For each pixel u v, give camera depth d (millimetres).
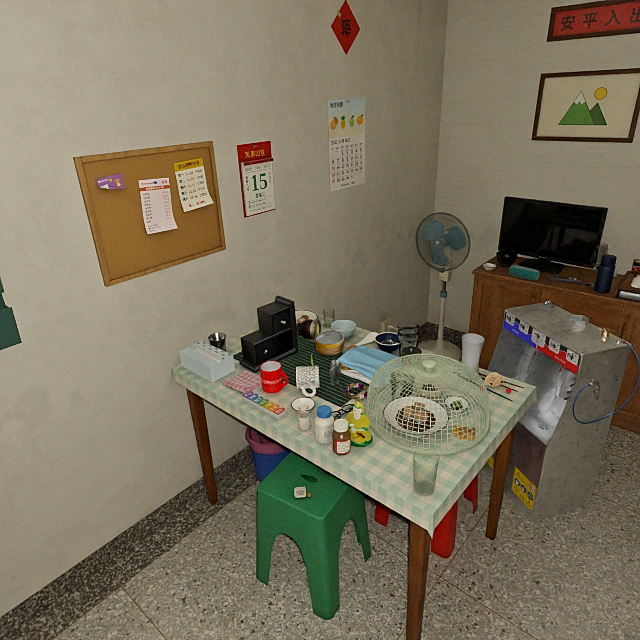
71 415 1734
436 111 3070
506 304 2837
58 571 1858
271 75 2020
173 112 1734
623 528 2080
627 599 1799
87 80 1496
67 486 1794
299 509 1655
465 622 1743
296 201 2322
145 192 1717
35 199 1470
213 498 2272
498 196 3052
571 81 2579
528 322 2050
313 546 1673
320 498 1694
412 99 2836
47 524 1773
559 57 2586
